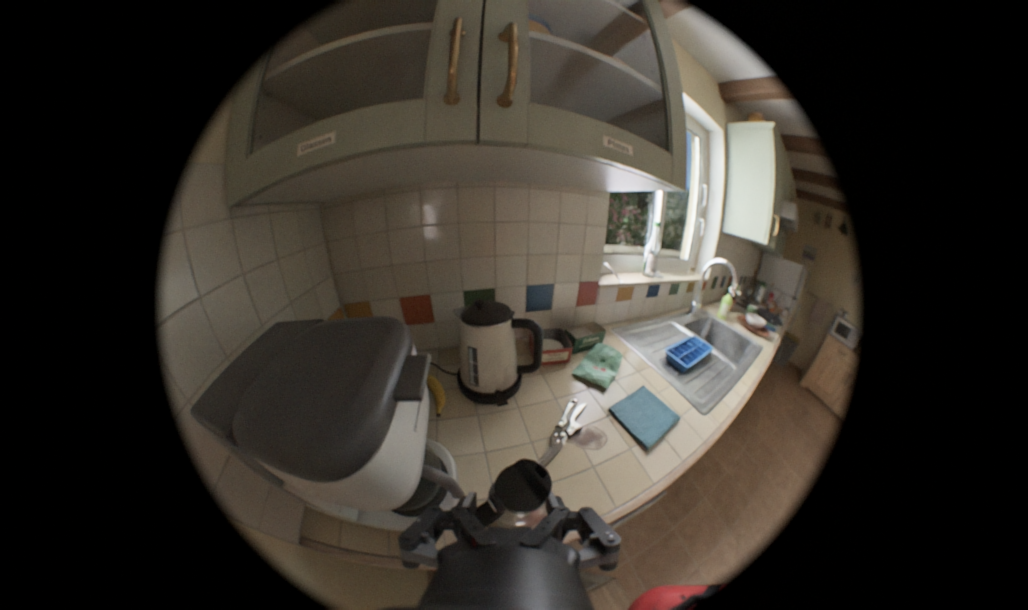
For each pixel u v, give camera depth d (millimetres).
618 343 695
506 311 448
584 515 96
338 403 97
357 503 80
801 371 932
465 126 178
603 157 229
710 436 297
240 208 127
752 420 860
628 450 330
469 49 123
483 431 400
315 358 131
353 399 103
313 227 358
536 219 563
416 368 151
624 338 718
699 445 287
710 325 873
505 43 125
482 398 461
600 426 398
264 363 109
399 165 248
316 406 90
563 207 564
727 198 702
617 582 127
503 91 152
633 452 323
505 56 137
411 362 157
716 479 614
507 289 639
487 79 152
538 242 596
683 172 262
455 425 409
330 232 420
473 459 336
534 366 487
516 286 643
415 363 157
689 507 542
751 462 563
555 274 658
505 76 153
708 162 710
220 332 106
